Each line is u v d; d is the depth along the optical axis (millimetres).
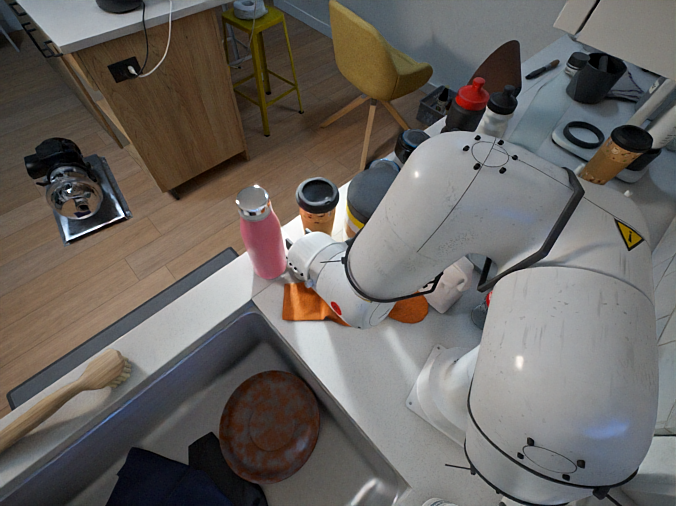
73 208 1660
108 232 1799
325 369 586
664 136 779
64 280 1637
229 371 791
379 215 257
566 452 146
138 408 611
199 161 1865
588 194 191
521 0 1829
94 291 1611
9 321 1517
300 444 707
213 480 675
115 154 2123
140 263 1703
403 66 1934
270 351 821
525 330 164
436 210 199
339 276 397
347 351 604
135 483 665
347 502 667
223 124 1817
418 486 499
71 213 1673
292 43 2958
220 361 737
